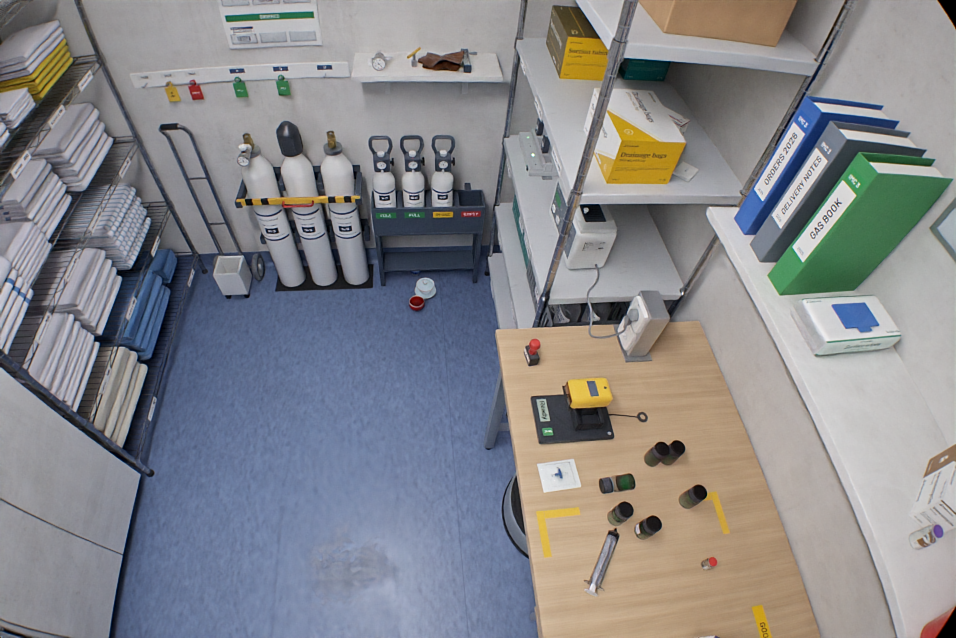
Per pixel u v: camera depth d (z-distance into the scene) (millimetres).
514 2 1740
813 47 1013
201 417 2163
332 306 2585
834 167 782
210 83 1864
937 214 760
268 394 2256
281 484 2011
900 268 851
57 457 1393
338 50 1826
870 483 702
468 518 1978
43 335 1372
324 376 2331
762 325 1278
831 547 1024
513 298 2021
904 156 725
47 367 1455
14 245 1386
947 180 707
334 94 1974
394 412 2241
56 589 1291
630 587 1085
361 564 1844
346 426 2186
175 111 1939
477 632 1727
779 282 926
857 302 867
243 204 2105
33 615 1155
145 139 2023
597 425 1276
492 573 1857
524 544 1818
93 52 1678
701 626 1035
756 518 1191
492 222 2460
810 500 1100
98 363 1901
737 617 1047
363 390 2299
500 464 2123
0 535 1097
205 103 1931
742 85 1287
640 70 1562
